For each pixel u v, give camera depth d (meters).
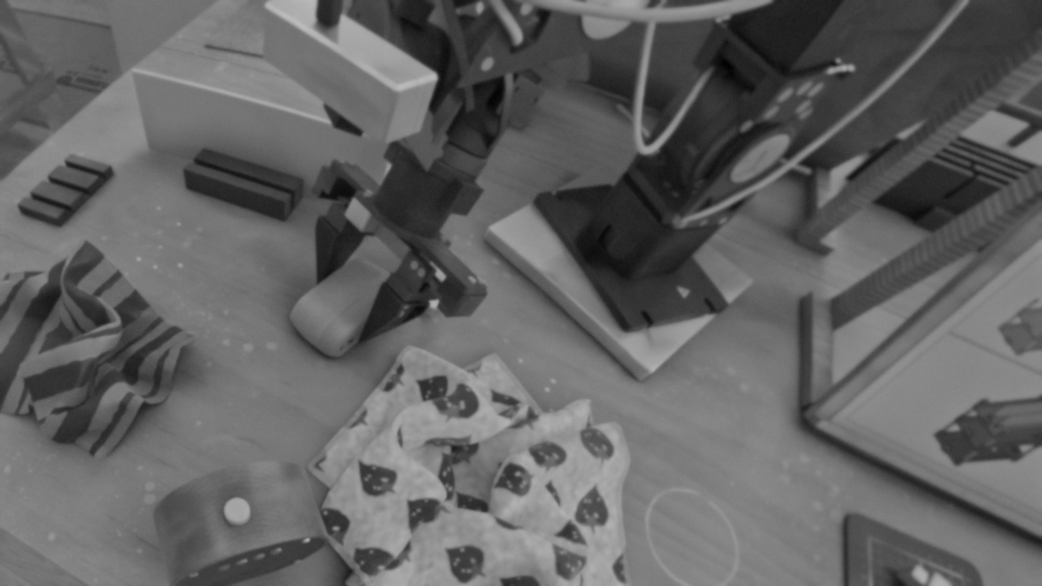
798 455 0.356
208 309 0.413
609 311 0.390
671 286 0.390
